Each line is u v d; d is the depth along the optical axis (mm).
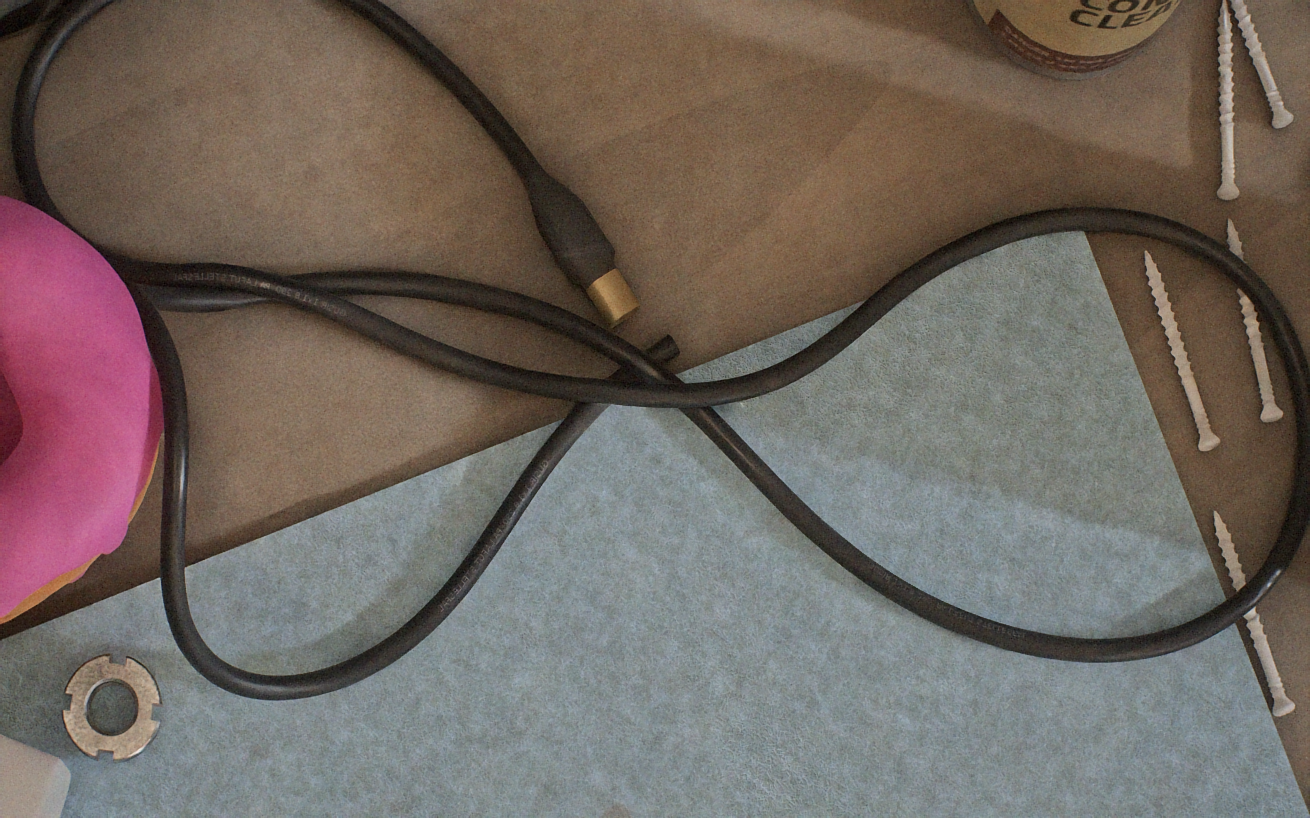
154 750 832
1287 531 873
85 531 772
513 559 852
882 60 895
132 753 823
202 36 875
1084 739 859
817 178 886
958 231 887
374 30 881
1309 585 878
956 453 871
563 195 865
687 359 872
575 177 879
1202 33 906
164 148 868
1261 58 902
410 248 870
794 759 850
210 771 833
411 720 841
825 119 890
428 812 837
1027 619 864
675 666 851
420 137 876
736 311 876
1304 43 909
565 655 849
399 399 861
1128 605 867
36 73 862
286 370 860
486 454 857
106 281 788
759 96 889
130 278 851
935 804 851
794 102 890
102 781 829
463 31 883
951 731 855
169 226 864
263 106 873
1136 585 869
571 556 854
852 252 883
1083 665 863
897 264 883
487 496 855
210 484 851
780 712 852
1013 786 854
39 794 783
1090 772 857
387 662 838
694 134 885
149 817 829
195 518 849
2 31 882
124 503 779
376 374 862
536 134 880
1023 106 896
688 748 847
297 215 868
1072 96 898
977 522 868
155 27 874
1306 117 905
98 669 827
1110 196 894
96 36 872
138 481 781
